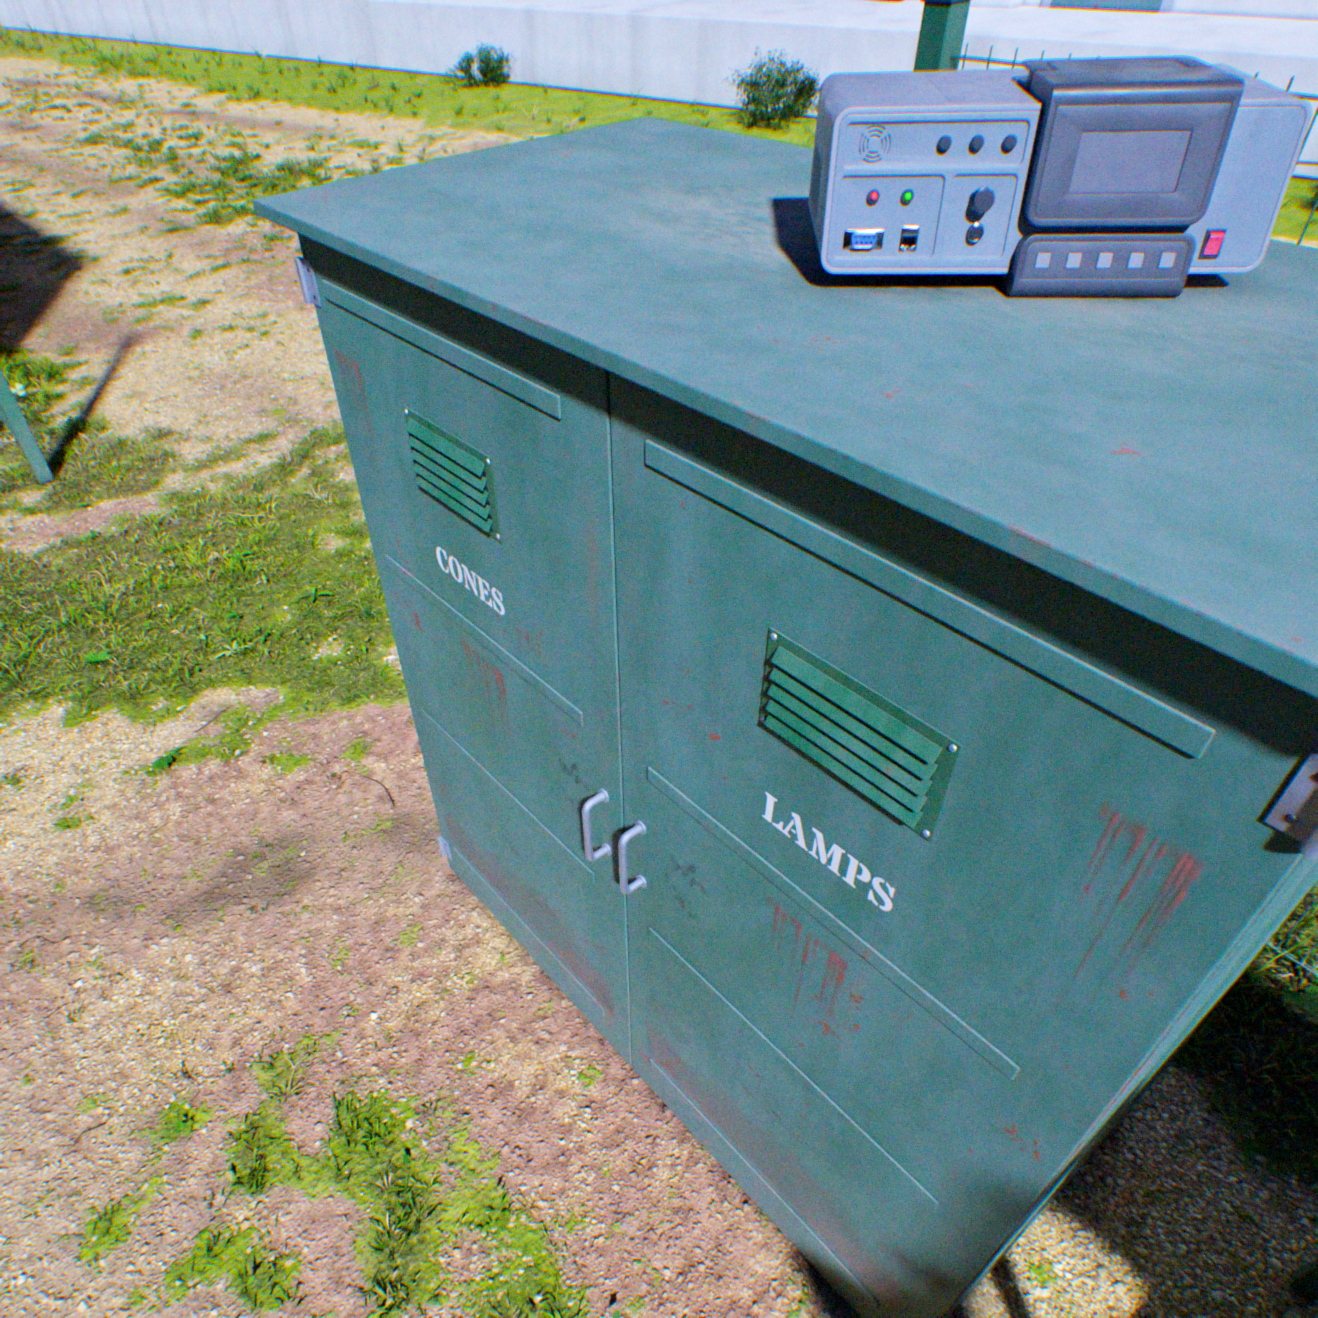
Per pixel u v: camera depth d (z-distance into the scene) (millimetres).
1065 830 718
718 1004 1398
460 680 1609
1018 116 799
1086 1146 1070
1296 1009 1895
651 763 1204
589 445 976
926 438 674
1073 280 854
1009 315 842
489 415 1108
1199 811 619
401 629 1727
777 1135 1458
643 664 1102
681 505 903
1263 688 548
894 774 830
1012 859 778
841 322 842
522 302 911
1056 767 697
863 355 786
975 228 847
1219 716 577
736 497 830
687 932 1363
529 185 1241
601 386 912
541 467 1072
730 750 1042
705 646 985
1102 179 808
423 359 1170
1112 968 746
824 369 768
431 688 1751
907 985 979
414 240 1078
